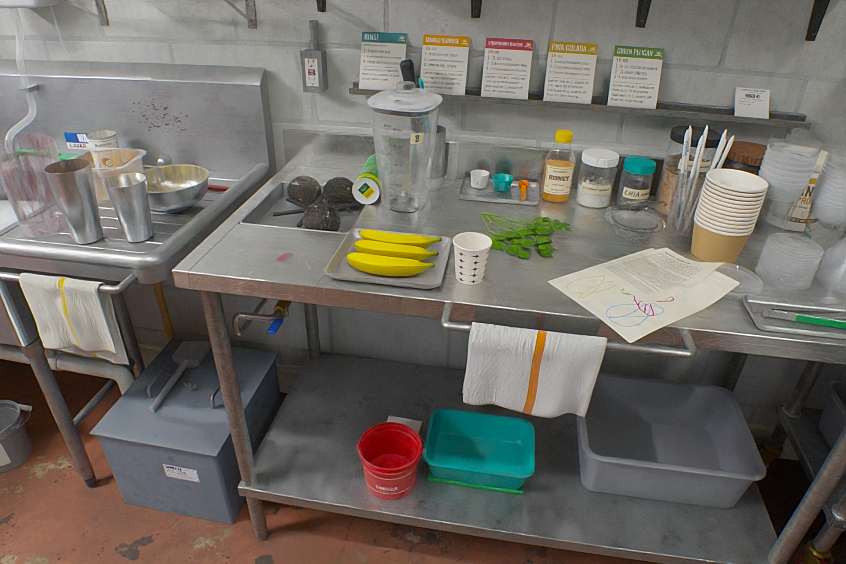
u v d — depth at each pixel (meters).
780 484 1.764
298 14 1.410
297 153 1.565
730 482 1.343
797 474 1.798
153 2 1.452
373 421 1.653
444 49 1.383
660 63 1.313
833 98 1.294
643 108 1.332
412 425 1.603
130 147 1.620
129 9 1.472
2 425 1.808
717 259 1.142
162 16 1.467
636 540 1.331
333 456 1.537
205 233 1.276
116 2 1.467
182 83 1.492
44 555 1.500
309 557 1.532
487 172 1.462
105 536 1.561
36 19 1.528
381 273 1.062
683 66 1.321
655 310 0.998
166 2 1.447
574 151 1.434
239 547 1.551
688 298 1.033
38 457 1.791
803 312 0.979
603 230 1.272
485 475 1.414
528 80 1.368
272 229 1.240
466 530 1.370
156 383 1.668
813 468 1.464
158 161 1.530
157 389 1.646
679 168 1.283
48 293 1.100
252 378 1.700
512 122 1.460
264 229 1.239
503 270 1.108
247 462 1.397
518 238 1.228
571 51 1.339
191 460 1.483
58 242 1.227
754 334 0.942
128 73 1.516
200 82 1.482
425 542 1.581
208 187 1.492
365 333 1.903
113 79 1.519
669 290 1.055
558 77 1.356
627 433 1.624
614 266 1.128
